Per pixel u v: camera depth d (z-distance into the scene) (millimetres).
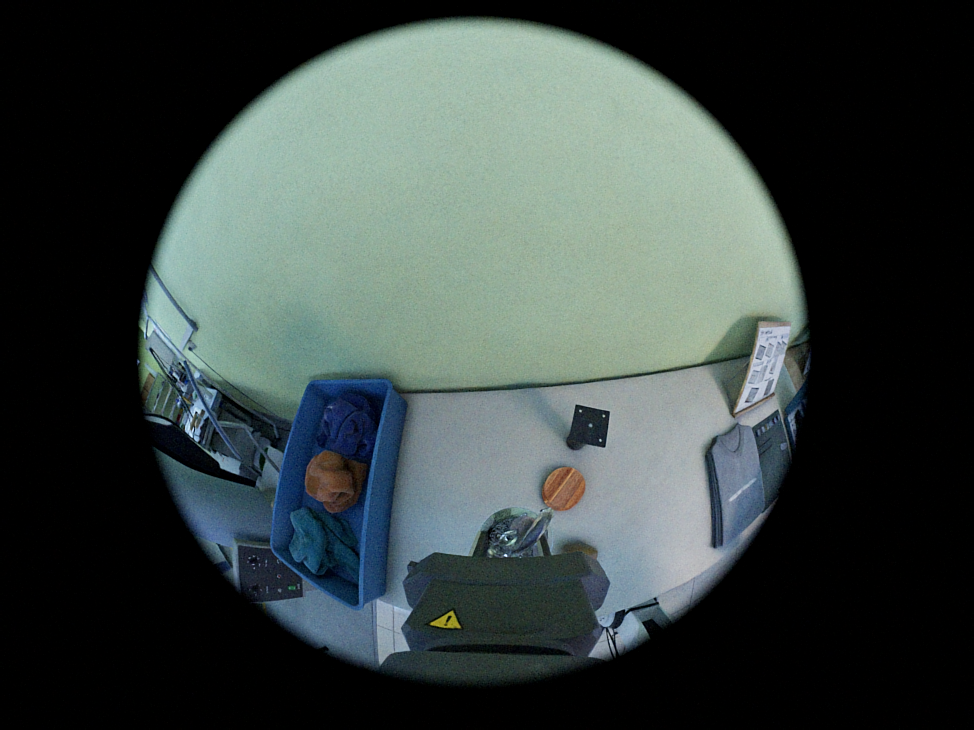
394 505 451
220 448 887
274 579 219
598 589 52
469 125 155
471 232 281
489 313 410
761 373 256
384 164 192
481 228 275
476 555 102
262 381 825
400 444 562
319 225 251
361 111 121
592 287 340
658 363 514
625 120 108
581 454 456
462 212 256
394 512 439
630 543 275
